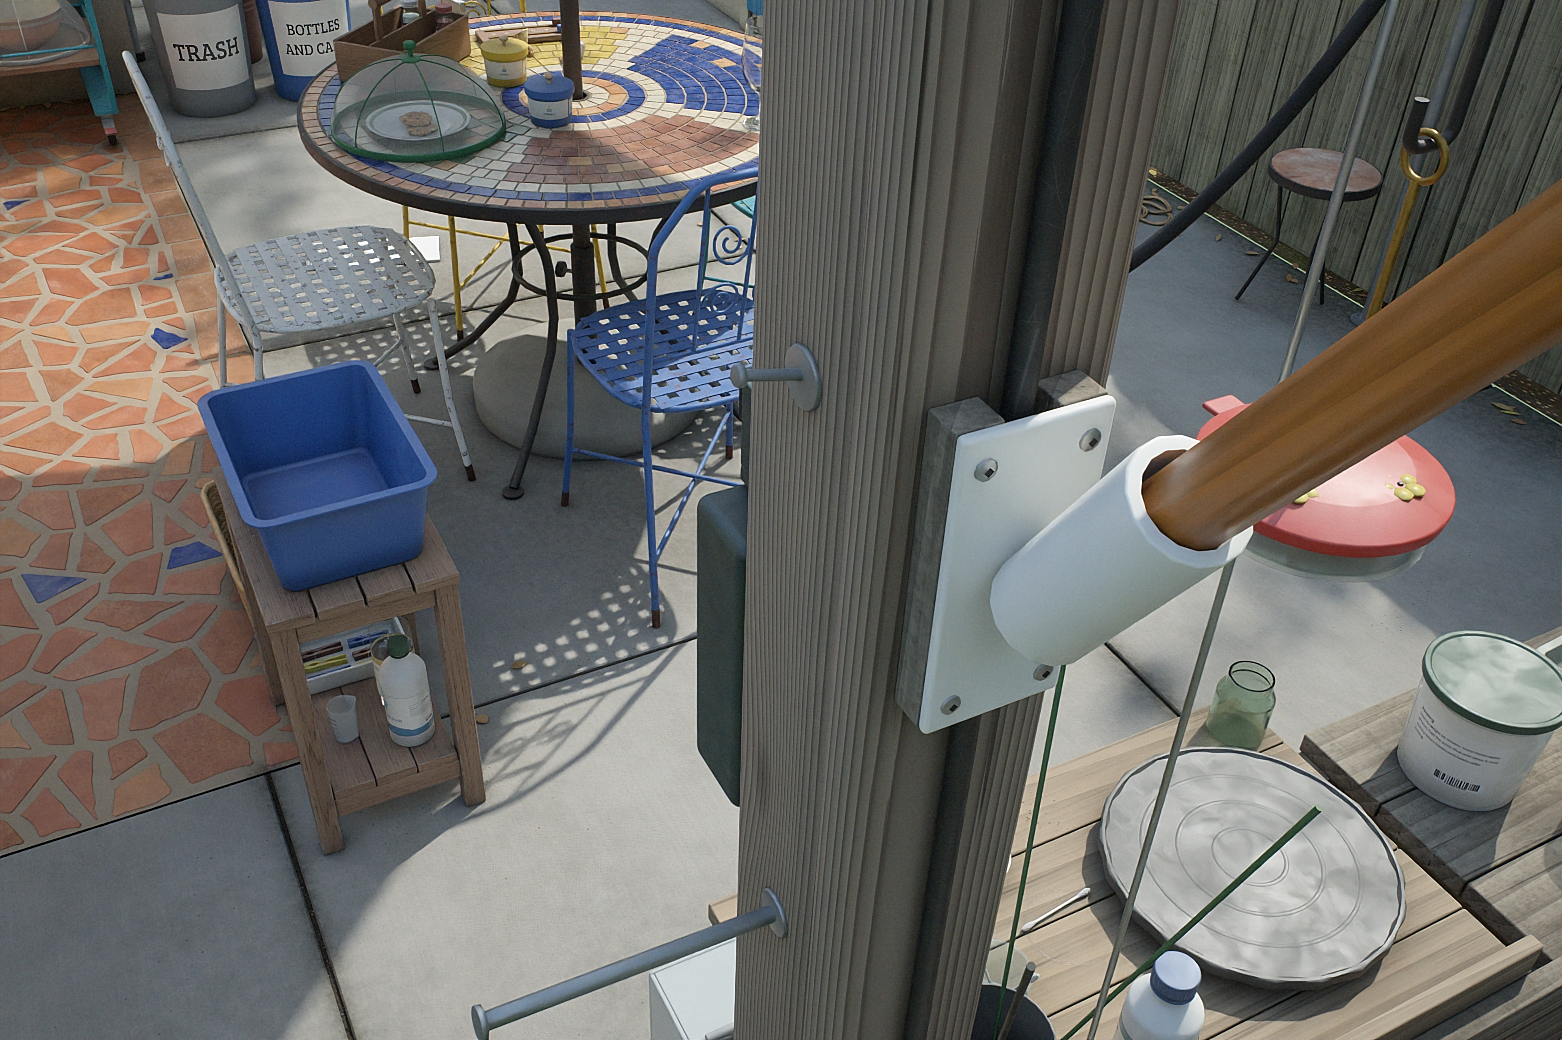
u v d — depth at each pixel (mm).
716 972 875
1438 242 3664
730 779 628
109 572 2821
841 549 470
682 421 3266
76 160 4358
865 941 575
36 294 3692
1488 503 3183
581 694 2596
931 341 405
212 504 2751
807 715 523
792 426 468
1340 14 3754
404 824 2340
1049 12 362
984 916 610
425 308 3708
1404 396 285
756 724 574
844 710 492
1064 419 420
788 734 545
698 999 859
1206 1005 1105
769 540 512
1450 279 267
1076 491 442
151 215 4081
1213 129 4270
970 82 361
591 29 3276
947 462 417
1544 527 3118
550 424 3154
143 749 2450
